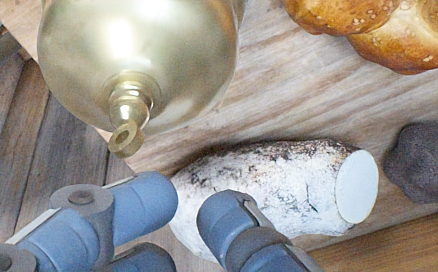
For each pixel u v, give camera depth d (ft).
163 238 2.706
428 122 1.440
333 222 1.358
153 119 1.119
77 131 3.760
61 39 1.097
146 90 1.041
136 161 1.637
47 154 3.795
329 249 1.730
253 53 1.382
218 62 1.089
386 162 1.463
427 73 1.359
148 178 0.563
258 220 0.561
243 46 1.374
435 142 1.356
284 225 1.390
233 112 1.494
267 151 1.424
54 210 0.515
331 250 1.724
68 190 0.546
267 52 1.376
